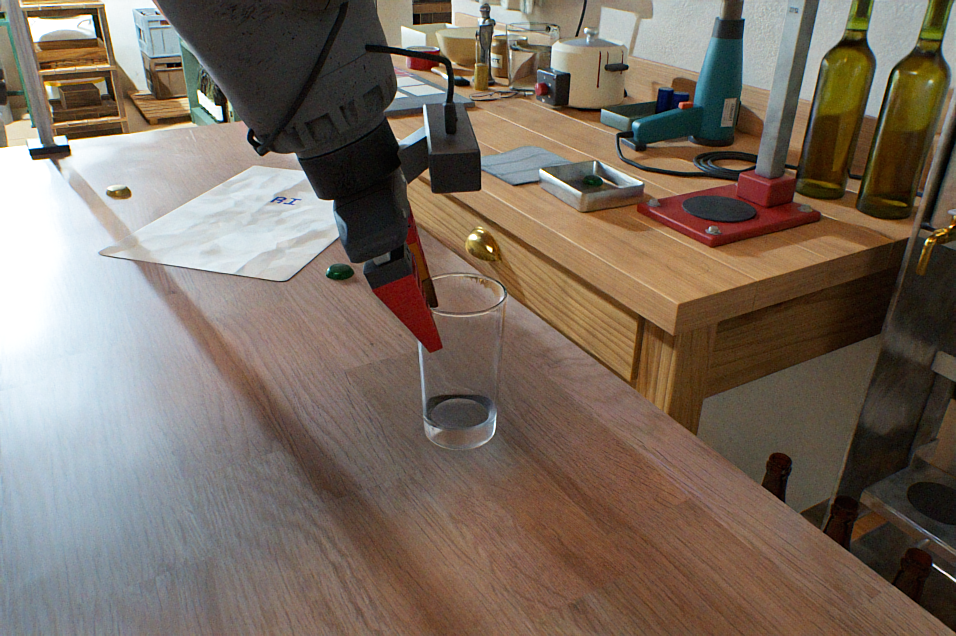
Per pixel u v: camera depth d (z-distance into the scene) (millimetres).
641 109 1575
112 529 516
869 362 1410
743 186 1107
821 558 504
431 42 2138
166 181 1140
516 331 762
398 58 2120
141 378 677
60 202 1056
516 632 449
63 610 457
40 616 453
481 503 544
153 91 5296
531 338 750
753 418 1691
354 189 483
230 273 865
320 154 473
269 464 578
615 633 449
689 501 550
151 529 517
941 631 455
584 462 586
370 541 510
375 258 472
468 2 2331
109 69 4477
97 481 558
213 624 450
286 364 701
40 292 818
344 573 486
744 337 991
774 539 518
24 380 671
